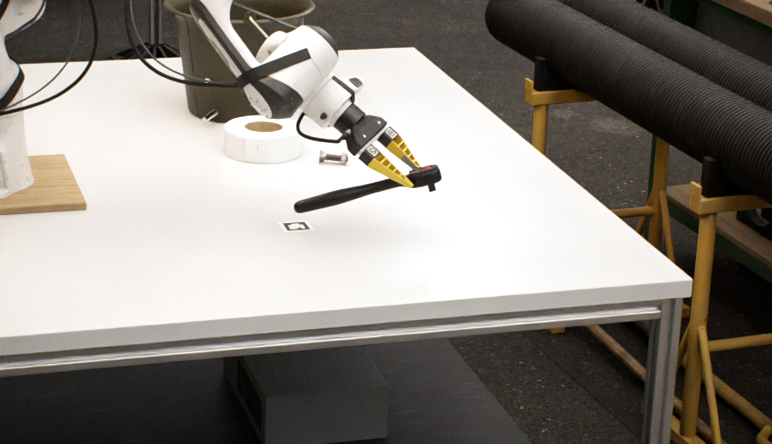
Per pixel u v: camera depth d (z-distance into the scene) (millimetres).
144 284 3150
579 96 5037
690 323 4347
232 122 3846
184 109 4110
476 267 3274
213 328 3027
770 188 4008
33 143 3848
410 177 3356
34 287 3122
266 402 3814
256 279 3188
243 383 4005
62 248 3294
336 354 4016
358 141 3325
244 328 3043
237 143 3776
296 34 3277
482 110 4178
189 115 4069
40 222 3414
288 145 3782
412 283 3194
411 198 3605
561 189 3684
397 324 3131
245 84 3239
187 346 3046
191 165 3749
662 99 4429
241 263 3255
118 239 3345
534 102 4995
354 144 3327
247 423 3962
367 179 3703
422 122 4077
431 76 4428
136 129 3961
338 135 3968
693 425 4420
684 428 4423
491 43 7962
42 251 3278
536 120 5033
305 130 3994
